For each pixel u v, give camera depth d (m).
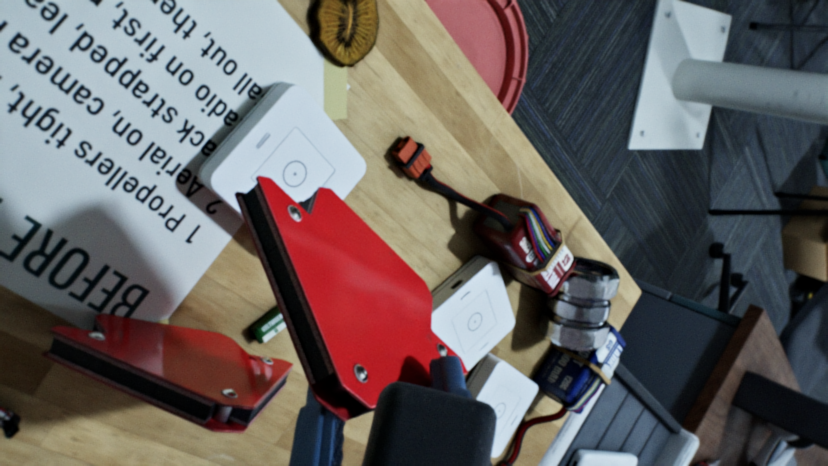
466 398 0.107
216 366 0.289
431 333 0.263
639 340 1.261
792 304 3.448
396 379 0.226
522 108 1.709
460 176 0.416
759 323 1.150
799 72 1.834
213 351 0.307
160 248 0.306
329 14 0.322
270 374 0.307
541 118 1.767
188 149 0.301
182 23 0.283
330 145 0.330
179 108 0.293
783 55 2.558
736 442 1.261
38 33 0.250
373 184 0.374
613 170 2.048
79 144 0.271
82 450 0.311
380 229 0.387
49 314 0.284
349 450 0.424
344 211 0.256
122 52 0.272
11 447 0.289
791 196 2.789
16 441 0.289
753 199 2.754
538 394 0.545
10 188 0.260
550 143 1.821
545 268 0.425
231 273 0.334
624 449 0.846
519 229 0.411
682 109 2.173
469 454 0.103
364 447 0.432
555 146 1.838
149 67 0.280
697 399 1.137
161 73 0.284
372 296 0.241
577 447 0.766
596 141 1.950
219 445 0.360
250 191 0.222
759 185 2.753
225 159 0.297
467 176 0.420
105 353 0.255
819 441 1.065
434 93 0.383
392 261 0.267
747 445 1.311
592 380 0.512
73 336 0.257
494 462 0.533
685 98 2.091
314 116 0.319
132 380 0.255
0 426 0.276
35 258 0.273
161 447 0.337
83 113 0.269
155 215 0.300
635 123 2.026
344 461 0.425
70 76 0.262
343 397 0.216
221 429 0.256
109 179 0.283
